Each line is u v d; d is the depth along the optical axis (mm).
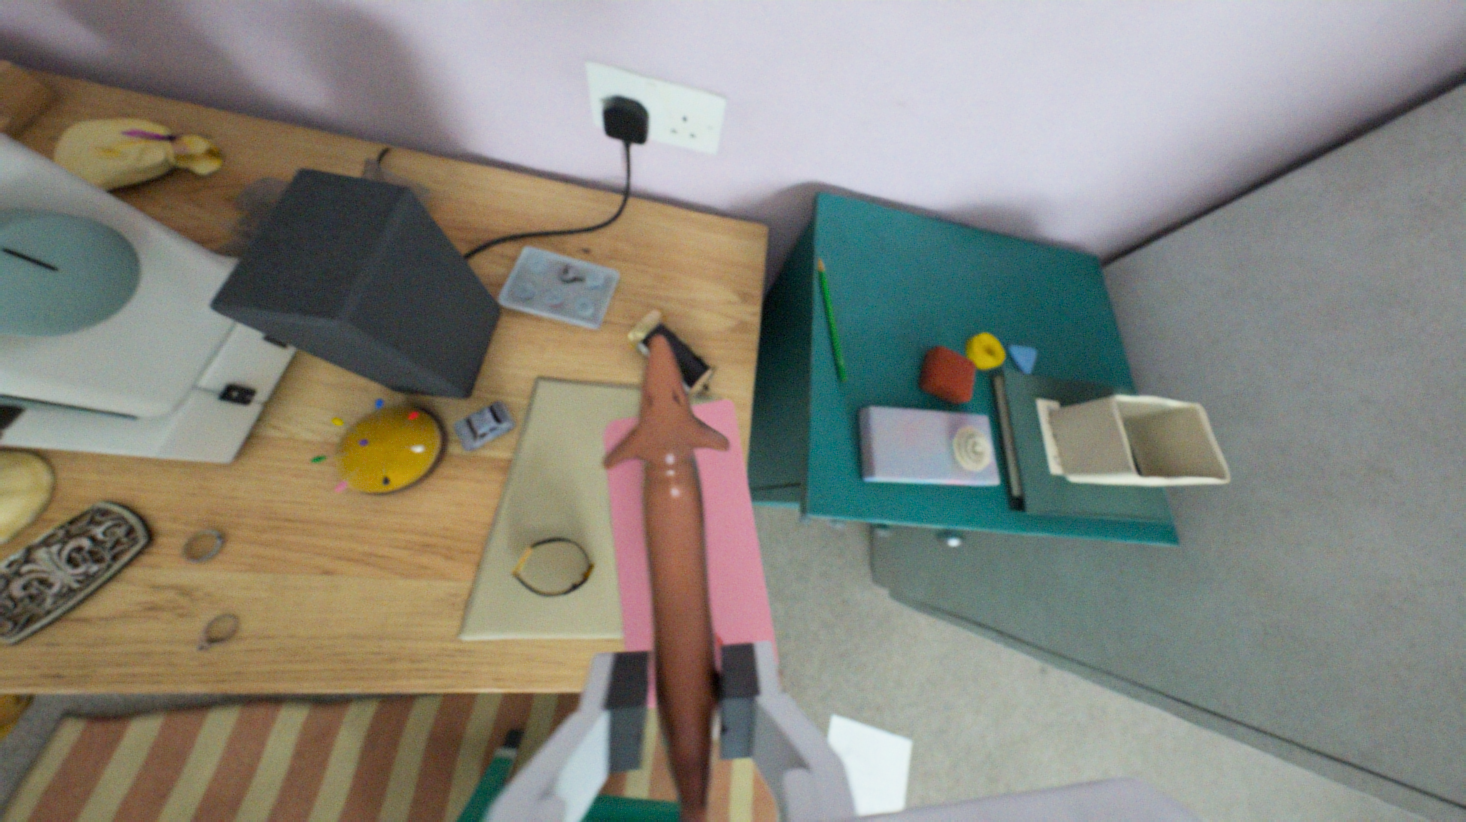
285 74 493
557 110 511
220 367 368
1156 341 596
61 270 246
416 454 407
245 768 794
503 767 788
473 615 397
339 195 298
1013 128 487
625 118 474
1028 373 536
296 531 391
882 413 441
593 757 99
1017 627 728
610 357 521
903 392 488
